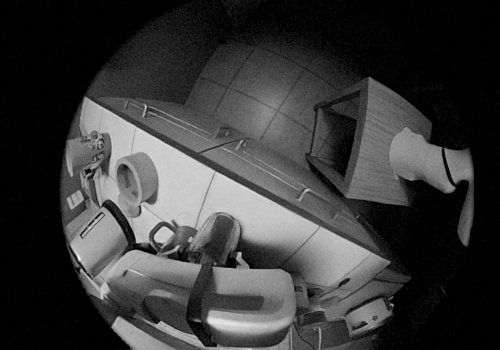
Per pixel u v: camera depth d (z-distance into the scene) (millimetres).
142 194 178
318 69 711
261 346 67
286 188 353
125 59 173
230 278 113
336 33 526
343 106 813
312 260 280
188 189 221
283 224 241
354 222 468
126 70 223
